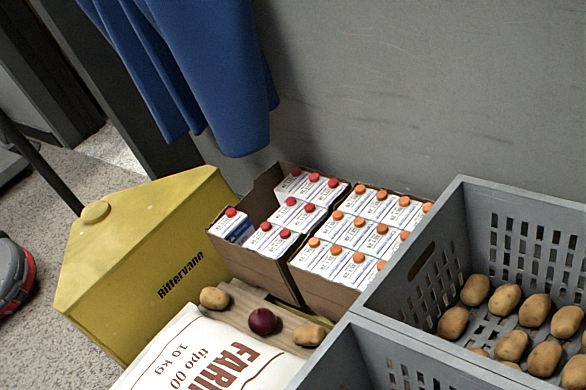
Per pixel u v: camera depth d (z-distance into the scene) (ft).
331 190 4.130
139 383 3.689
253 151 3.819
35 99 6.869
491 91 2.932
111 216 4.322
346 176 4.304
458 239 3.613
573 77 2.611
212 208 4.445
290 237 3.925
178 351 3.723
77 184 6.937
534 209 3.229
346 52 3.301
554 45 2.542
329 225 3.911
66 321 5.491
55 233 6.422
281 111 4.126
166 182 4.423
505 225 3.449
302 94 3.835
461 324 3.652
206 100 3.489
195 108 3.864
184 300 4.477
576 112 2.745
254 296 4.419
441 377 2.797
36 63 6.707
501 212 3.393
